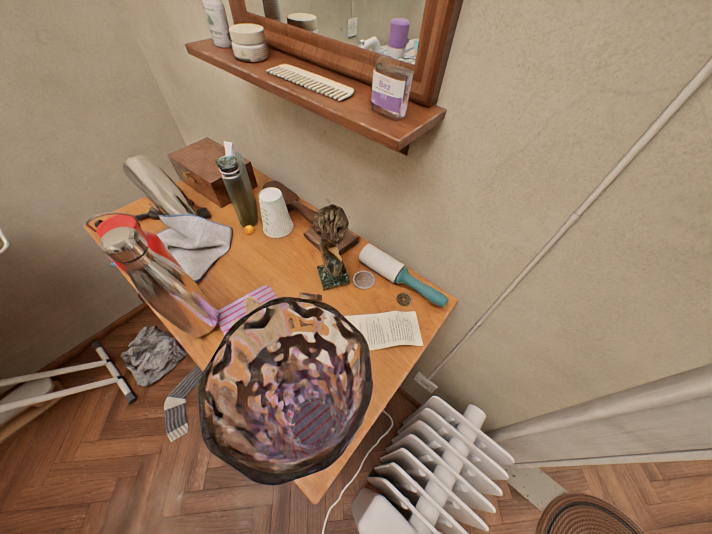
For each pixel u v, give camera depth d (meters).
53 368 1.327
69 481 1.087
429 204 0.555
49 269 1.120
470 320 0.687
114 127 1.041
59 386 1.278
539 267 0.480
